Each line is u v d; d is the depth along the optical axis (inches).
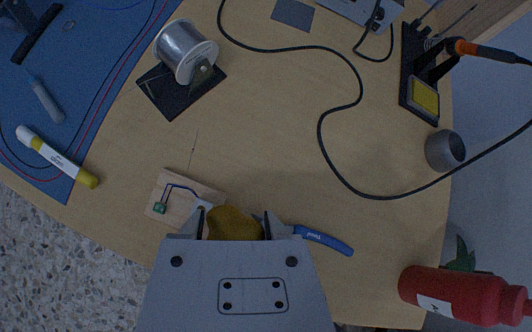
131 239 8.30
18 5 6.63
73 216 7.88
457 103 27.61
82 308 28.42
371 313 9.65
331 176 10.74
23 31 8.40
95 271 30.65
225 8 11.69
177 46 7.83
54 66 8.81
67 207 7.88
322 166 10.75
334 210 10.41
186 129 9.78
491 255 23.70
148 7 10.63
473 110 27.10
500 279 5.76
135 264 32.63
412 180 11.80
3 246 26.38
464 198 32.46
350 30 13.34
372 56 13.21
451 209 34.48
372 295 9.87
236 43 11.11
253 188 9.85
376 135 11.86
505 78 19.78
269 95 10.98
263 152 10.29
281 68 11.48
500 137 28.20
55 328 25.89
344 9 12.78
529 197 20.71
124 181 8.73
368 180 11.14
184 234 5.44
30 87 8.29
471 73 22.16
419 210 11.49
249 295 3.68
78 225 7.86
